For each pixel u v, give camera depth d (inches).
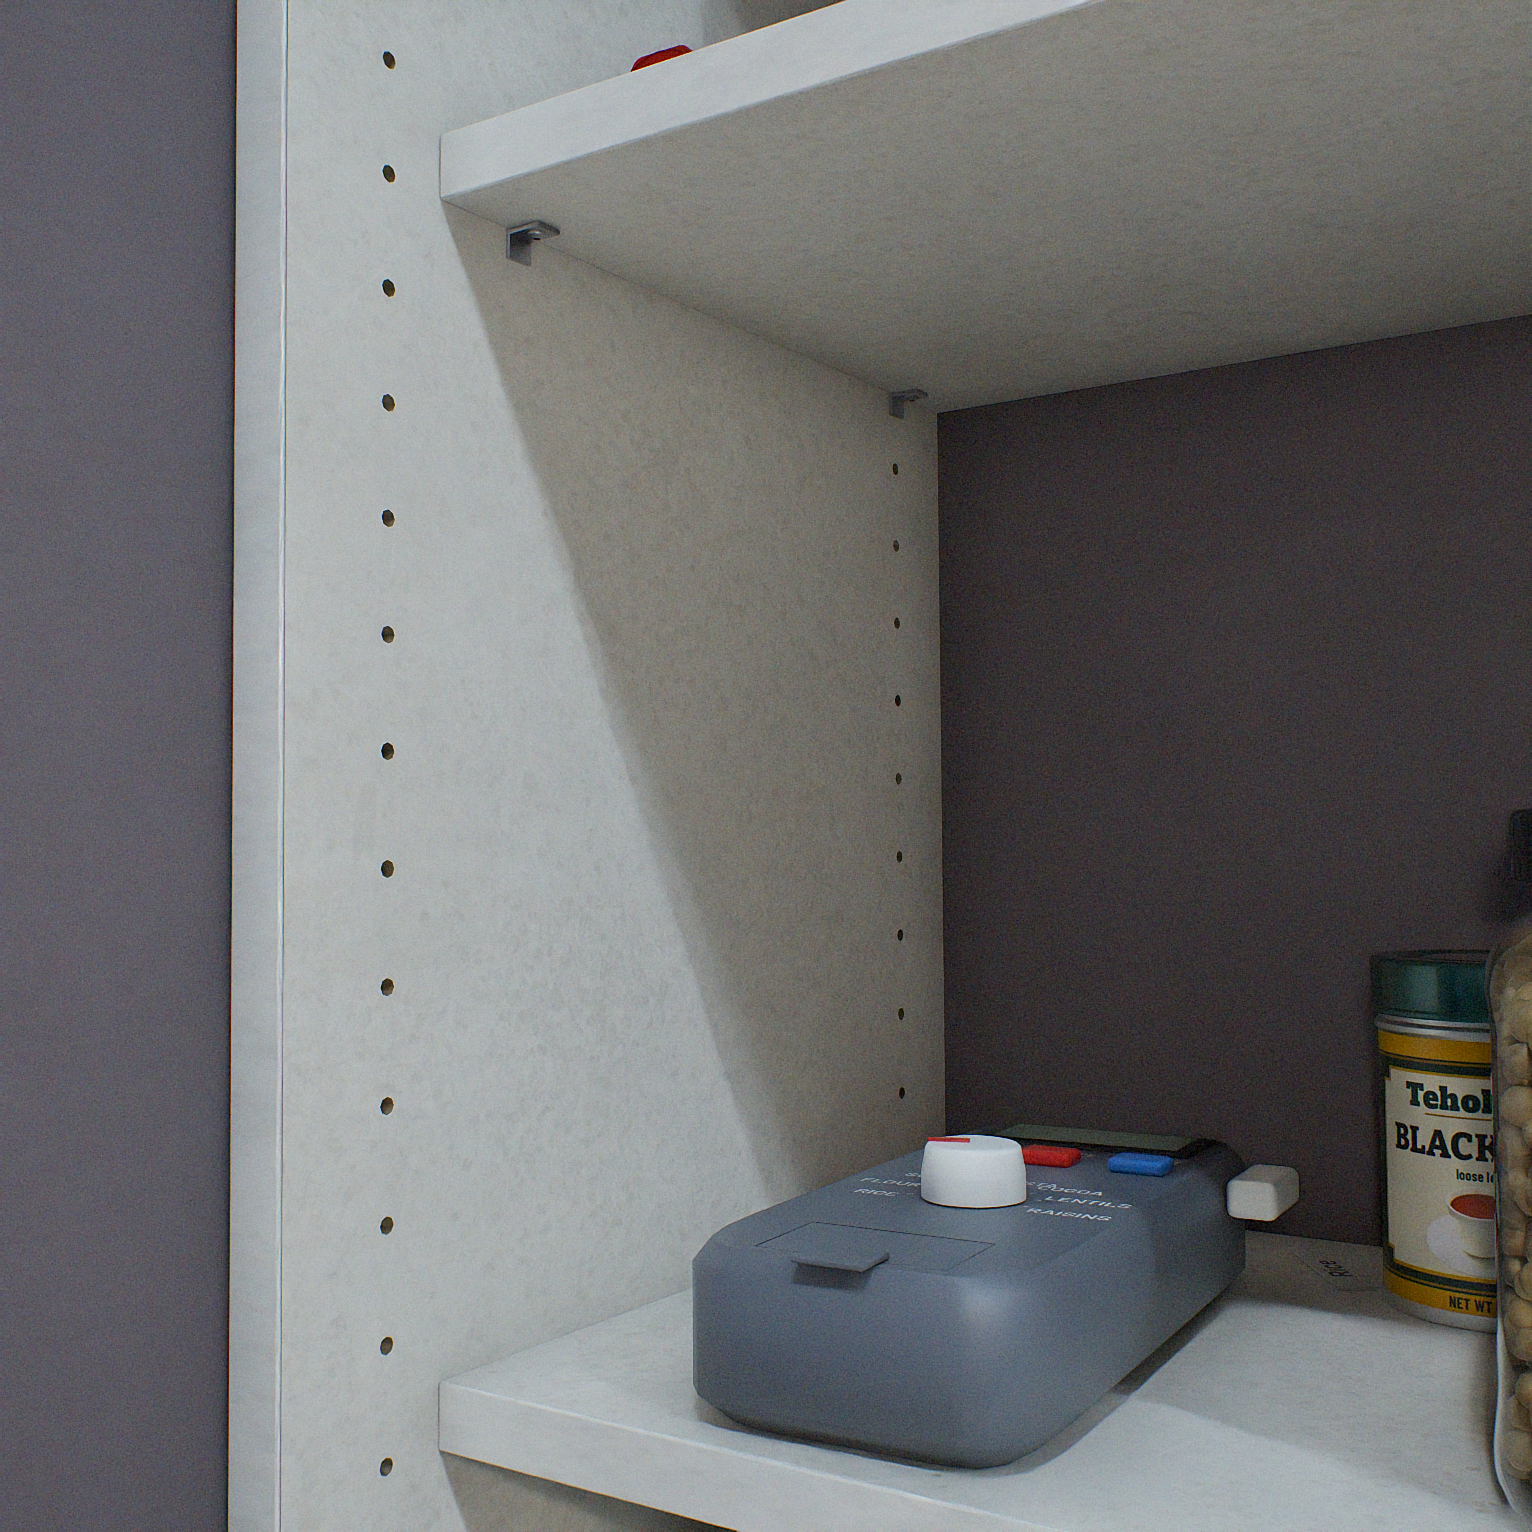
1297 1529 14.40
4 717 15.43
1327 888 24.92
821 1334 16.25
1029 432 27.85
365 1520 17.62
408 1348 18.19
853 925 26.07
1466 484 24.01
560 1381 18.49
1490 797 23.70
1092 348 25.04
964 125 17.18
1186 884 26.13
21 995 15.49
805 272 21.60
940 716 28.62
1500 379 23.80
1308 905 25.07
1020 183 18.71
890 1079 26.87
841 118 17.00
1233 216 19.75
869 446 26.91
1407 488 24.46
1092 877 27.00
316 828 17.35
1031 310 23.22
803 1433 16.58
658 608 22.22
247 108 17.57
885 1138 26.69
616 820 21.37
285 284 17.23
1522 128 17.35
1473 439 23.97
